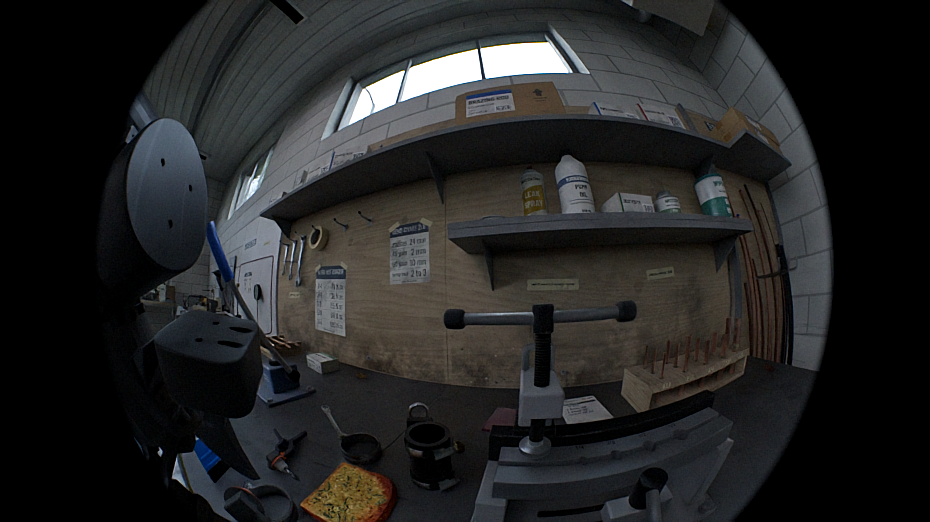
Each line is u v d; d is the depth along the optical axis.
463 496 0.170
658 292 0.448
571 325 0.517
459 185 0.657
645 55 0.491
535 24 0.739
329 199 0.760
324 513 0.088
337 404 0.393
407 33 1.050
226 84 0.628
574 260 0.536
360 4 0.615
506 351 0.556
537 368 0.133
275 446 0.163
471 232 0.438
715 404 0.151
